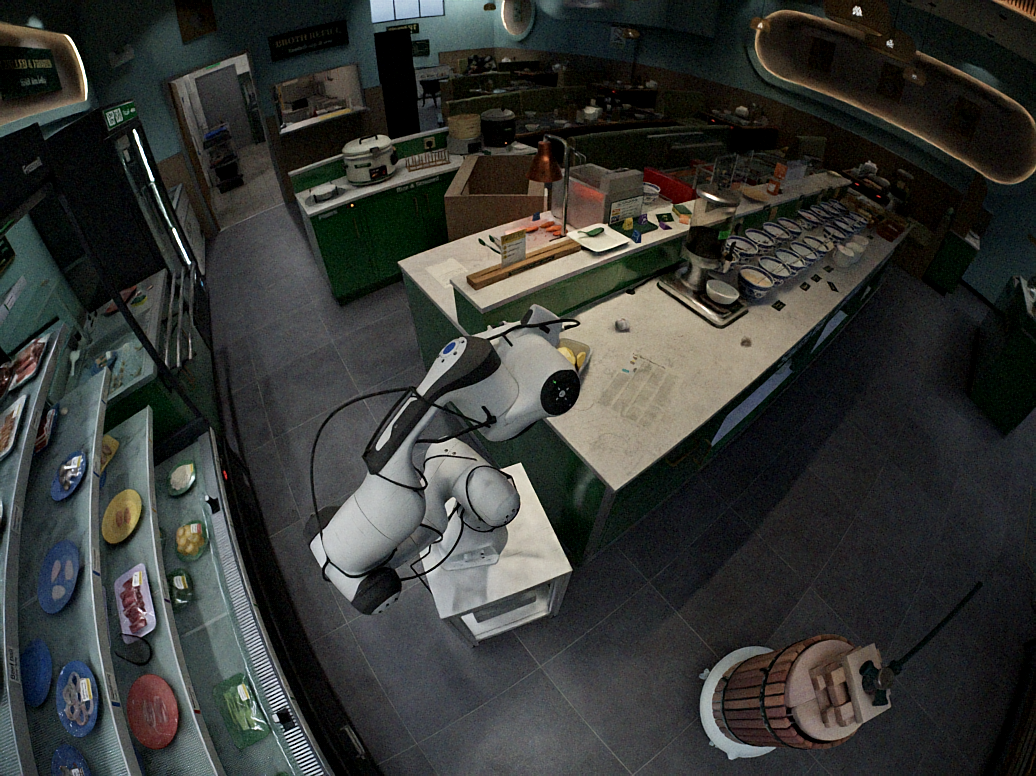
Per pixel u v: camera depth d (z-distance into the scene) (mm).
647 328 1556
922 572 1601
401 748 1251
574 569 1774
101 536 954
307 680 1188
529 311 709
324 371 2541
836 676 732
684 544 1838
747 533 1857
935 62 2593
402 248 2954
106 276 966
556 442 1321
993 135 2478
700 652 1507
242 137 7302
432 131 2914
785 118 5024
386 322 2847
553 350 642
